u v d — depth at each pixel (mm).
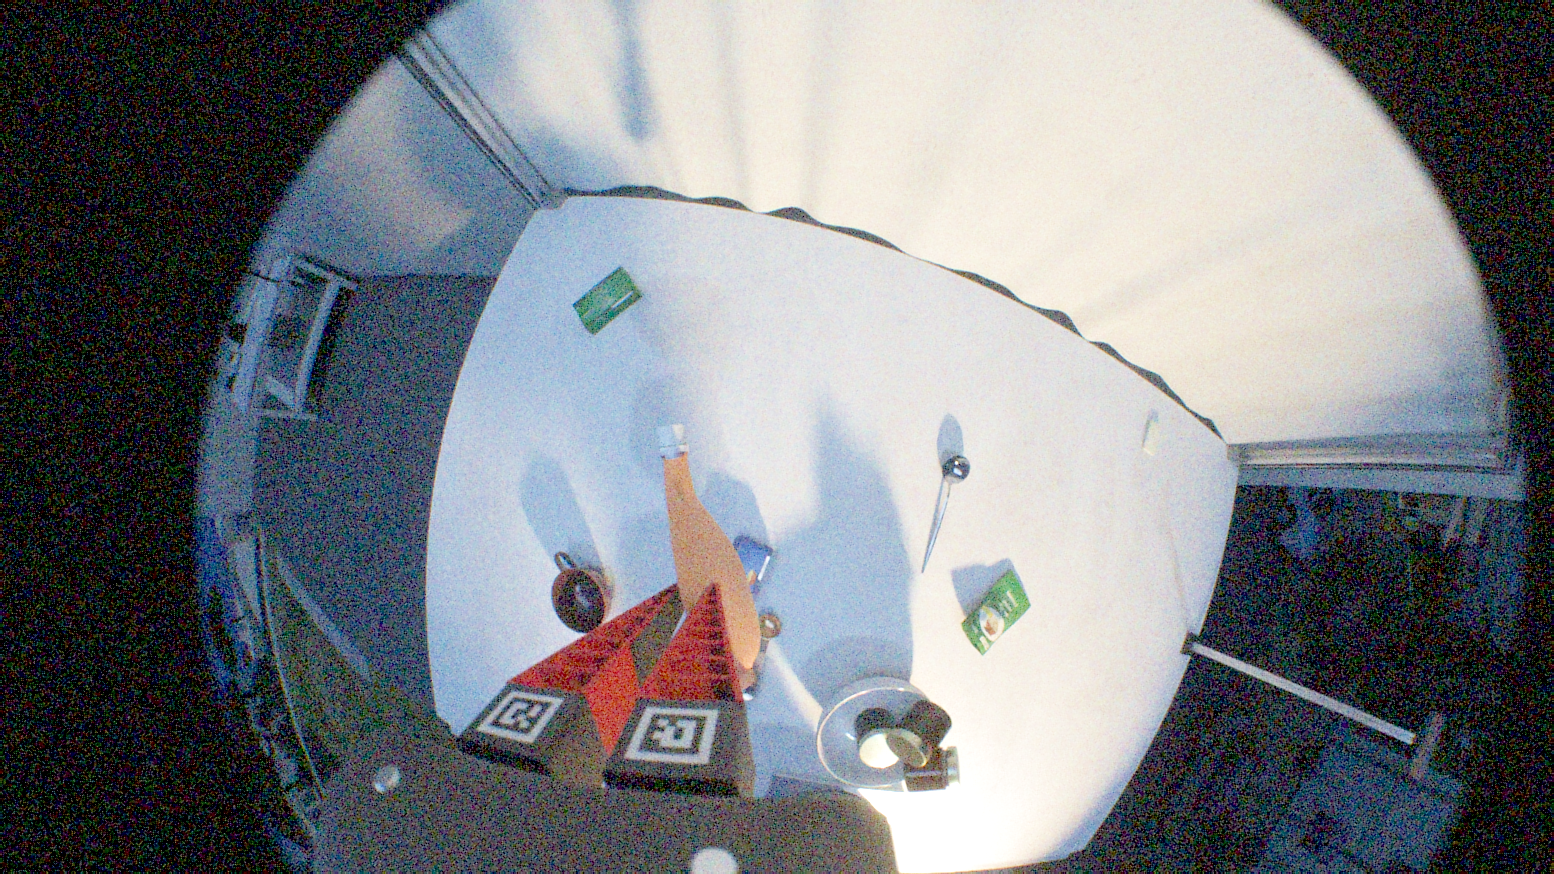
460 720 544
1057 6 96
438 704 530
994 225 467
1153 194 279
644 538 589
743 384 590
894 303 610
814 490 621
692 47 200
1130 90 158
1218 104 113
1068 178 325
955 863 747
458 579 530
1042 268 532
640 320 552
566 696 63
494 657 555
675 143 383
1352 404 328
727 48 206
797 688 646
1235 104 99
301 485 801
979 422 648
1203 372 589
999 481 662
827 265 587
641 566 591
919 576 657
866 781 583
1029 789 748
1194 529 751
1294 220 168
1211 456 745
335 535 941
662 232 536
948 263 602
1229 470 761
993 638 648
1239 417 647
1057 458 675
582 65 186
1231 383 552
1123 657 746
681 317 563
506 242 763
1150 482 715
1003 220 451
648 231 532
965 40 175
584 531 571
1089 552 704
